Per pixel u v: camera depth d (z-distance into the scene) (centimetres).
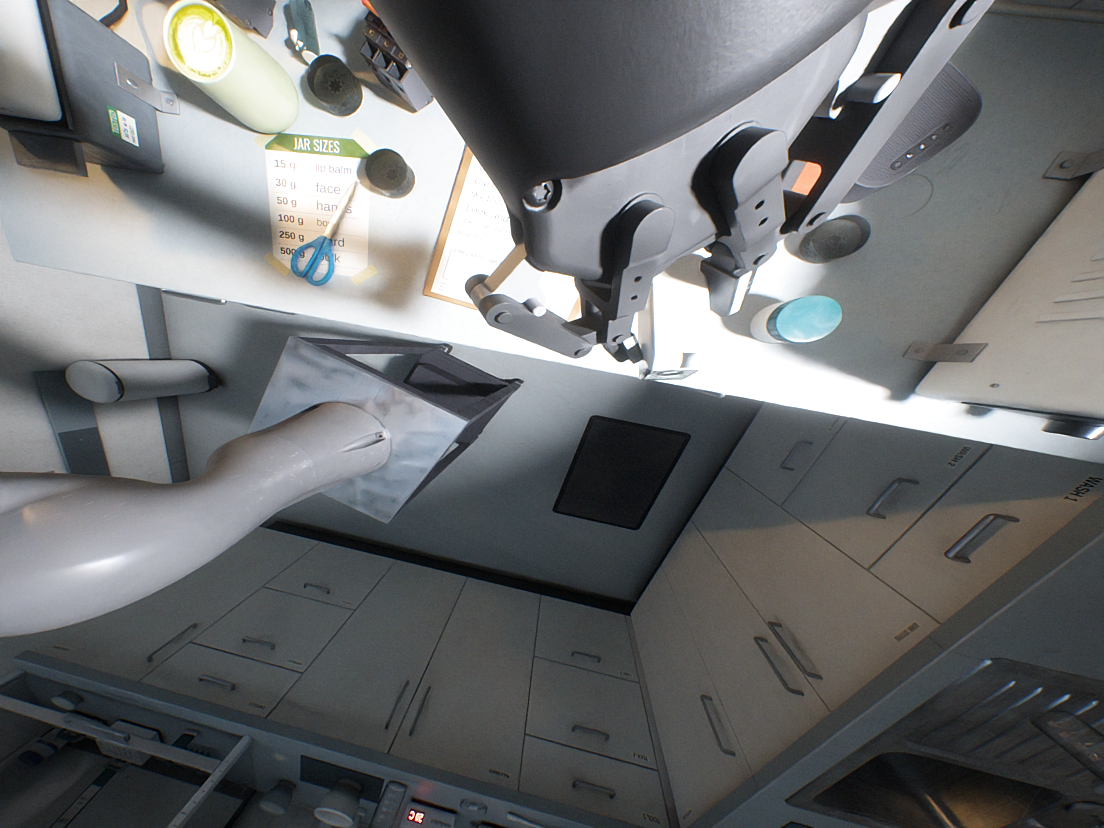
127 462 151.6
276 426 49.7
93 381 117.7
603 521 152.6
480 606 146.1
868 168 27.5
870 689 55.1
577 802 88.0
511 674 118.7
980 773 64.5
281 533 168.8
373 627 127.0
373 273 39.6
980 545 49.5
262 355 146.5
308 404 61.8
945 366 32.5
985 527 47.6
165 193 39.7
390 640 123.0
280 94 31.9
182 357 153.1
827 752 59.6
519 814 85.7
